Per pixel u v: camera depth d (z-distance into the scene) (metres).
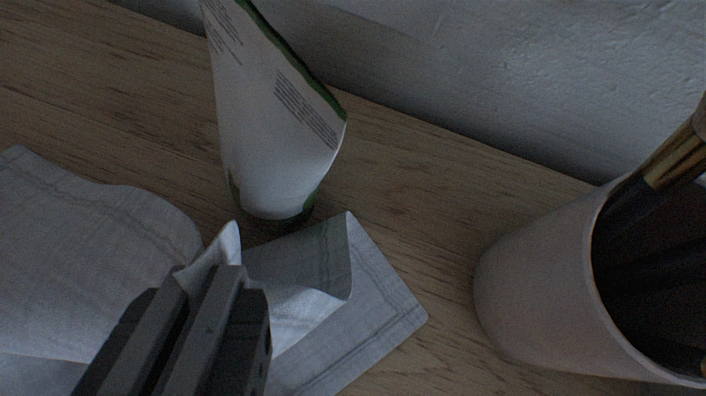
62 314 0.140
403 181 0.246
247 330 0.090
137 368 0.077
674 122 0.222
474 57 0.226
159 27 0.252
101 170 0.224
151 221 0.135
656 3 0.168
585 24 0.187
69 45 0.241
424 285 0.231
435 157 0.253
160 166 0.229
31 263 0.149
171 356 0.079
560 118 0.248
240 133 0.145
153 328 0.085
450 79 0.248
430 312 0.227
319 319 0.133
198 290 0.096
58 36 0.241
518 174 0.257
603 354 0.149
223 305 0.090
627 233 0.205
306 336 0.214
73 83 0.235
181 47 0.250
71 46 0.241
